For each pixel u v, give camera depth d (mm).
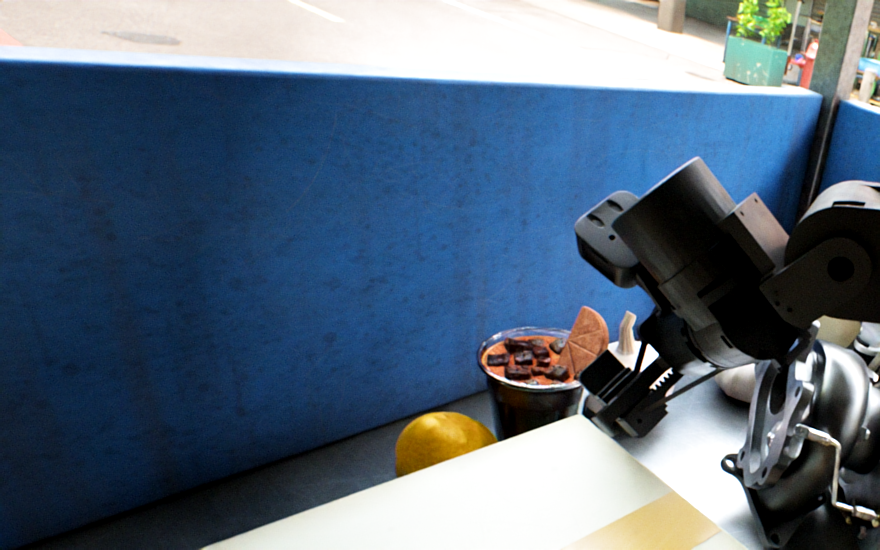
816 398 589
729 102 822
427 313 621
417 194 565
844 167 1006
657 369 457
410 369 633
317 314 543
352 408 603
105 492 480
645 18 13418
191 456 515
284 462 579
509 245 660
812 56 8009
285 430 564
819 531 656
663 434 731
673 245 353
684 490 662
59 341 424
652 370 455
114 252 426
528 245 678
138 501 499
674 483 668
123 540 484
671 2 11908
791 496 603
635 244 361
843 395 587
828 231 336
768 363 667
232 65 439
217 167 449
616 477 468
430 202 577
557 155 658
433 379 658
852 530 668
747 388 776
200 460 521
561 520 423
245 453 546
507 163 619
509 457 461
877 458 643
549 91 621
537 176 651
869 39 10892
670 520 444
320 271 530
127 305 443
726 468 641
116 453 475
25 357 415
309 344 548
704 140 817
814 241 340
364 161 521
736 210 352
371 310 577
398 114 525
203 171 444
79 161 396
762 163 930
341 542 373
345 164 511
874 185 373
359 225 539
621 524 431
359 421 614
